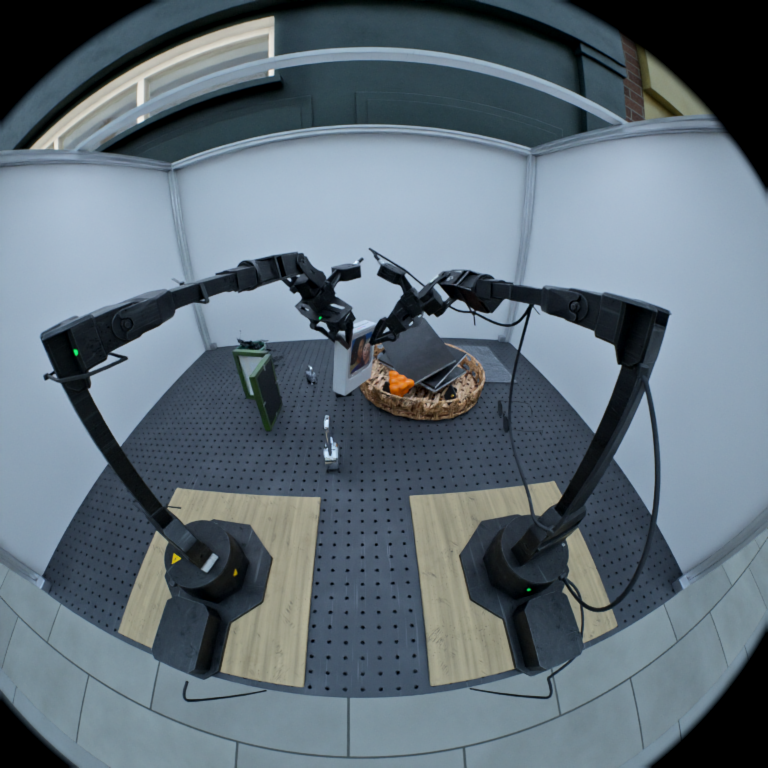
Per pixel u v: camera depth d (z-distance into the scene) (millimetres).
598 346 606
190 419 755
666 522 342
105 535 413
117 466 202
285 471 597
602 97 376
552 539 284
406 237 920
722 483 211
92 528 418
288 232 903
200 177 715
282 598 361
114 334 160
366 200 831
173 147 668
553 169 572
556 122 581
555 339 818
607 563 344
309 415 756
